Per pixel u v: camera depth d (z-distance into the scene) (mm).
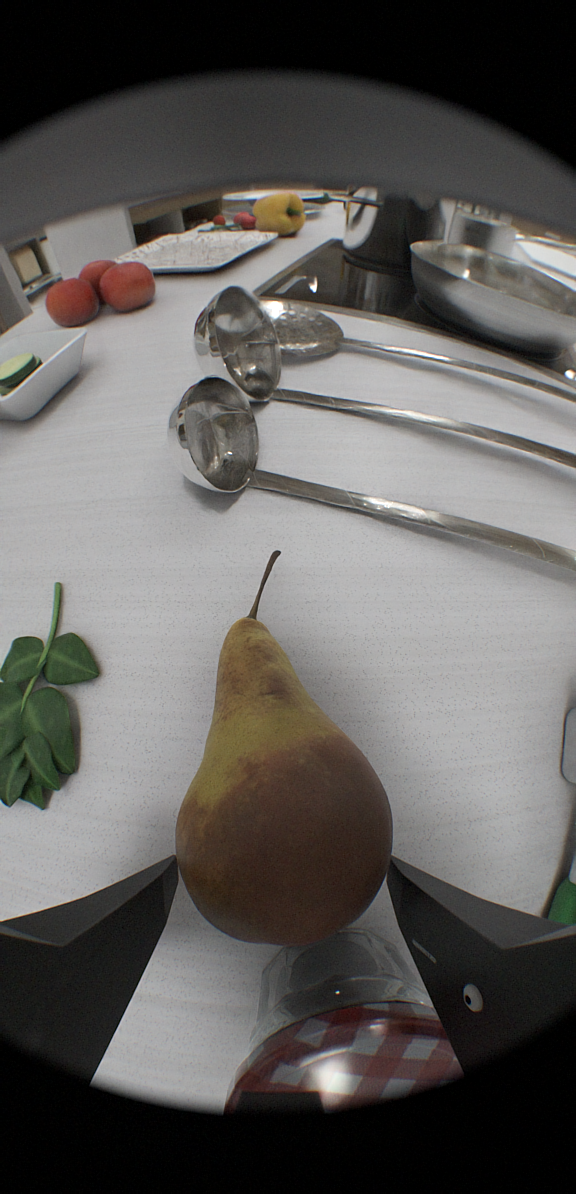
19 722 134
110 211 1672
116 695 150
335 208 726
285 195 428
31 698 141
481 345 283
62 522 197
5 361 264
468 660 151
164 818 127
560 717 136
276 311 293
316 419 228
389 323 301
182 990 93
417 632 159
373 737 139
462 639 156
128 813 128
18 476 220
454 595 166
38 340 264
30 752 127
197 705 148
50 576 180
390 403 236
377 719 142
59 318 316
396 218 323
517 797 122
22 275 2652
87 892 112
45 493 209
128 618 167
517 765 128
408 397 240
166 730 143
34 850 118
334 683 150
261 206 453
